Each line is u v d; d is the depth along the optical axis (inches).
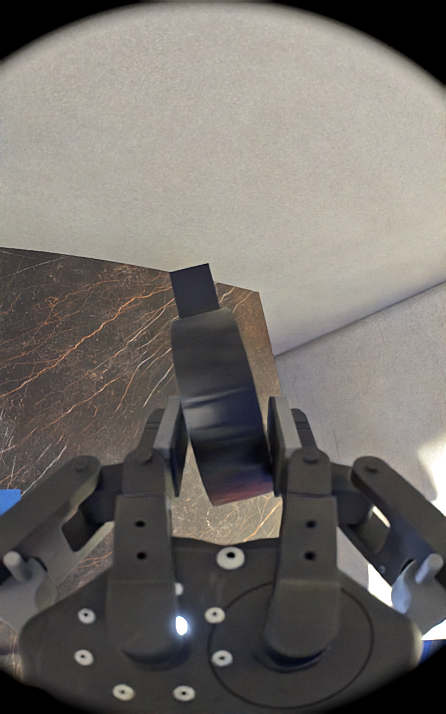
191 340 4.83
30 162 14.21
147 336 19.43
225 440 4.36
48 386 15.00
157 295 20.74
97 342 17.34
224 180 19.56
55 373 15.41
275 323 48.73
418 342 44.56
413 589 2.05
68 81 9.86
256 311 26.32
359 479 3.29
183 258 28.36
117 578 2.07
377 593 44.27
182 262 28.98
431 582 2.04
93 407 16.19
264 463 4.49
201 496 18.43
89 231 22.10
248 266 31.47
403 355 46.71
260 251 29.04
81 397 15.94
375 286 39.82
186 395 4.42
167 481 3.90
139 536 2.50
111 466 3.94
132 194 19.42
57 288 16.63
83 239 22.82
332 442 56.82
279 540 2.71
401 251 30.88
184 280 7.88
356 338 53.79
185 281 7.87
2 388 13.48
